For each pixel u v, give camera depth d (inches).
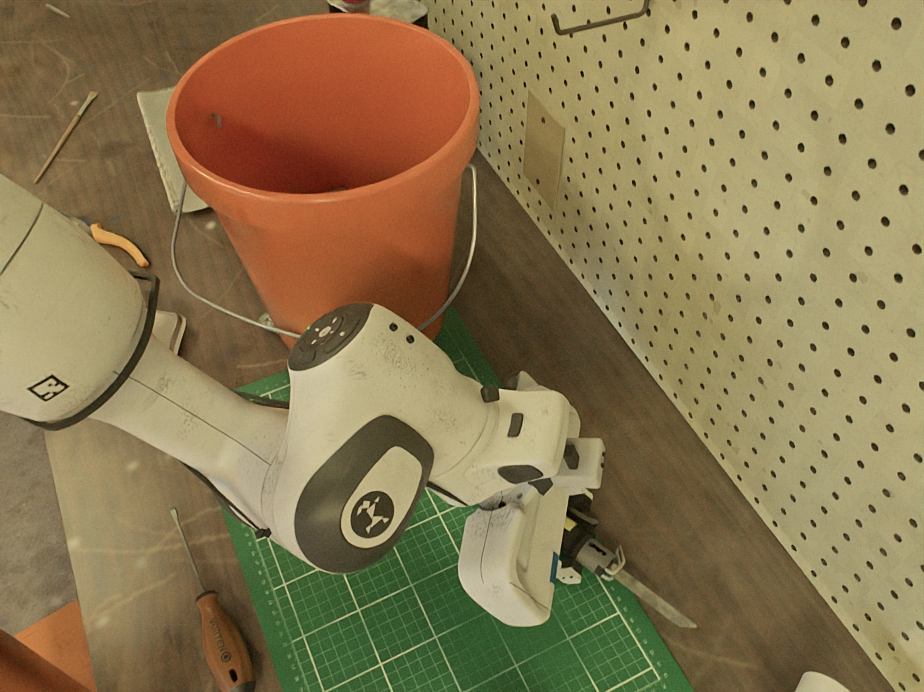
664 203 27.85
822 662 26.71
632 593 27.98
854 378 22.43
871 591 25.25
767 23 20.65
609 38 27.30
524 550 25.33
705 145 24.67
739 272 25.41
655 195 28.18
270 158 32.68
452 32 39.39
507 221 38.90
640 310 32.25
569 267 36.83
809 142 20.79
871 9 17.78
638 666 26.55
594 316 35.38
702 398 30.27
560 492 27.36
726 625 27.44
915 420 20.96
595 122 30.11
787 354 24.72
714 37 22.61
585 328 35.00
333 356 20.94
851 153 19.69
